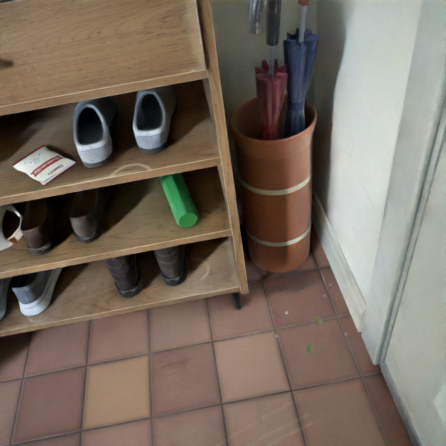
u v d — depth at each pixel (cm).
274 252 118.9
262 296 120.6
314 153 125.4
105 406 104.1
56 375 111.3
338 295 117.9
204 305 120.8
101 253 93.7
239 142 98.6
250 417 98.3
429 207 65.6
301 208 110.0
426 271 70.5
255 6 62.2
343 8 83.8
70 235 98.8
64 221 102.4
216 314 118.3
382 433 92.7
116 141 88.8
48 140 92.3
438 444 78.4
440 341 70.2
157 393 104.8
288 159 98.1
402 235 73.1
